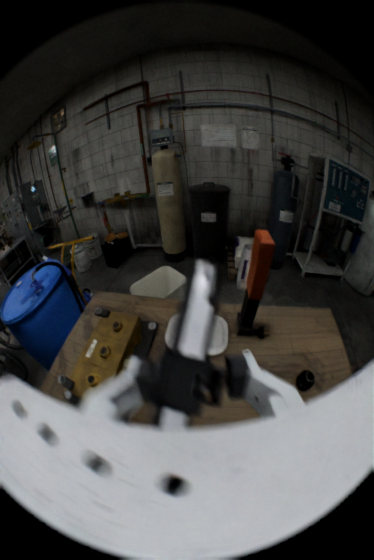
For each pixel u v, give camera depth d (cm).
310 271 174.7
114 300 58.1
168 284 145.9
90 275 229.1
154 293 141.2
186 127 149.9
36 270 58.2
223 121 136.1
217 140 153.3
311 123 96.4
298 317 43.7
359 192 89.4
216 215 168.7
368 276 118.5
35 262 297.6
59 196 235.2
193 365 6.5
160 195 176.4
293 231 196.8
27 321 51.6
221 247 196.6
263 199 184.6
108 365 33.0
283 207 150.5
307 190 149.6
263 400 5.6
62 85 80.8
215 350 38.6
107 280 215.0
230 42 50.1
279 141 131.3
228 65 80.5
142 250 266.5
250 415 26.8
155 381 6.2
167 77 105.2
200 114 135.8
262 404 5.7
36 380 103.5
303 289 166.2
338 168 89.5
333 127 81.9
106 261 238.4
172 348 7.5
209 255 199.7
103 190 220.5
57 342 65.7
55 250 325.5
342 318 122.3
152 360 8.2
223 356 39.1
